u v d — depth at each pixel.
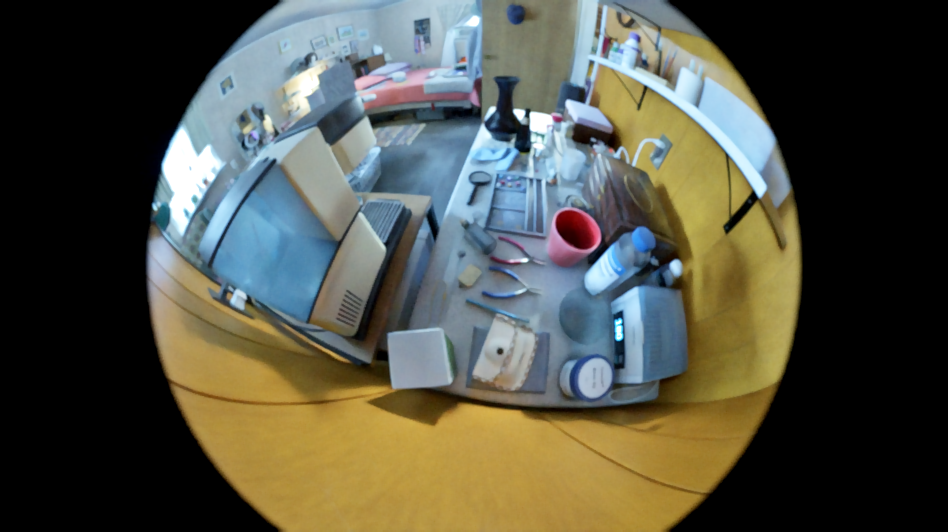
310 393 0.121
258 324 0.223
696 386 0.181
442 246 0.468
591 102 0.823
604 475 0.065
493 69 1.419
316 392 0.131
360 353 0.303
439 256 0.456
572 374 0.278
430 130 2.146
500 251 0.460
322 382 0.166
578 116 0.602
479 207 0.521
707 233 0.236
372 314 0.336
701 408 0.115
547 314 0.391
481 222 0.498
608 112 0.689
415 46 2.249
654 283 0.346
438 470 0.081
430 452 0.105
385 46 2.192
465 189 0.555
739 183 0.111
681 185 0.315
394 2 1.121
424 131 2.142
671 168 0.346
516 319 0.389
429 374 0.188
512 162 0.601
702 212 0.248
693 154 0.241
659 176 0.410
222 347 0.066
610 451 0.104
